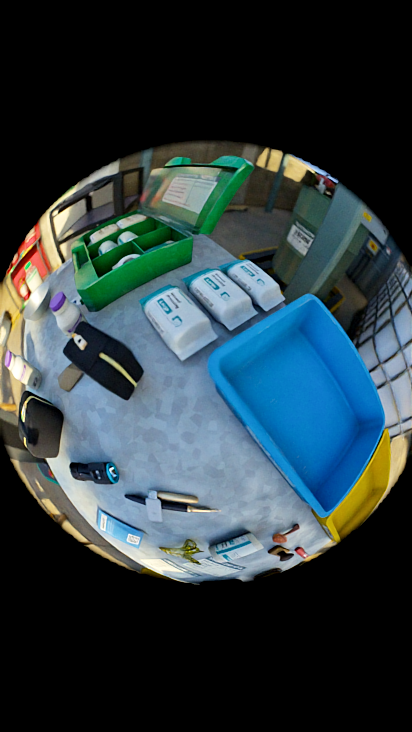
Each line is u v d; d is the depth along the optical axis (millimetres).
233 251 1538
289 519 195
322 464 238
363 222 762
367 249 1143
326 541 129
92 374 167
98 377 167
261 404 272
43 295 299
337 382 295
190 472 227
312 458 243
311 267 512
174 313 266
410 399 407
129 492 200
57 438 194
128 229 345
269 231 1877
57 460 187
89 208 767
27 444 107
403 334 408
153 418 251
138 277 312
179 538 171
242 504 211
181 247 315
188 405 264
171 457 233
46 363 252
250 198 2155
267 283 315
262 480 230
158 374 276
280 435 256
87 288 241
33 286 267
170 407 260
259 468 237
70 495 161
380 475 173
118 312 309
